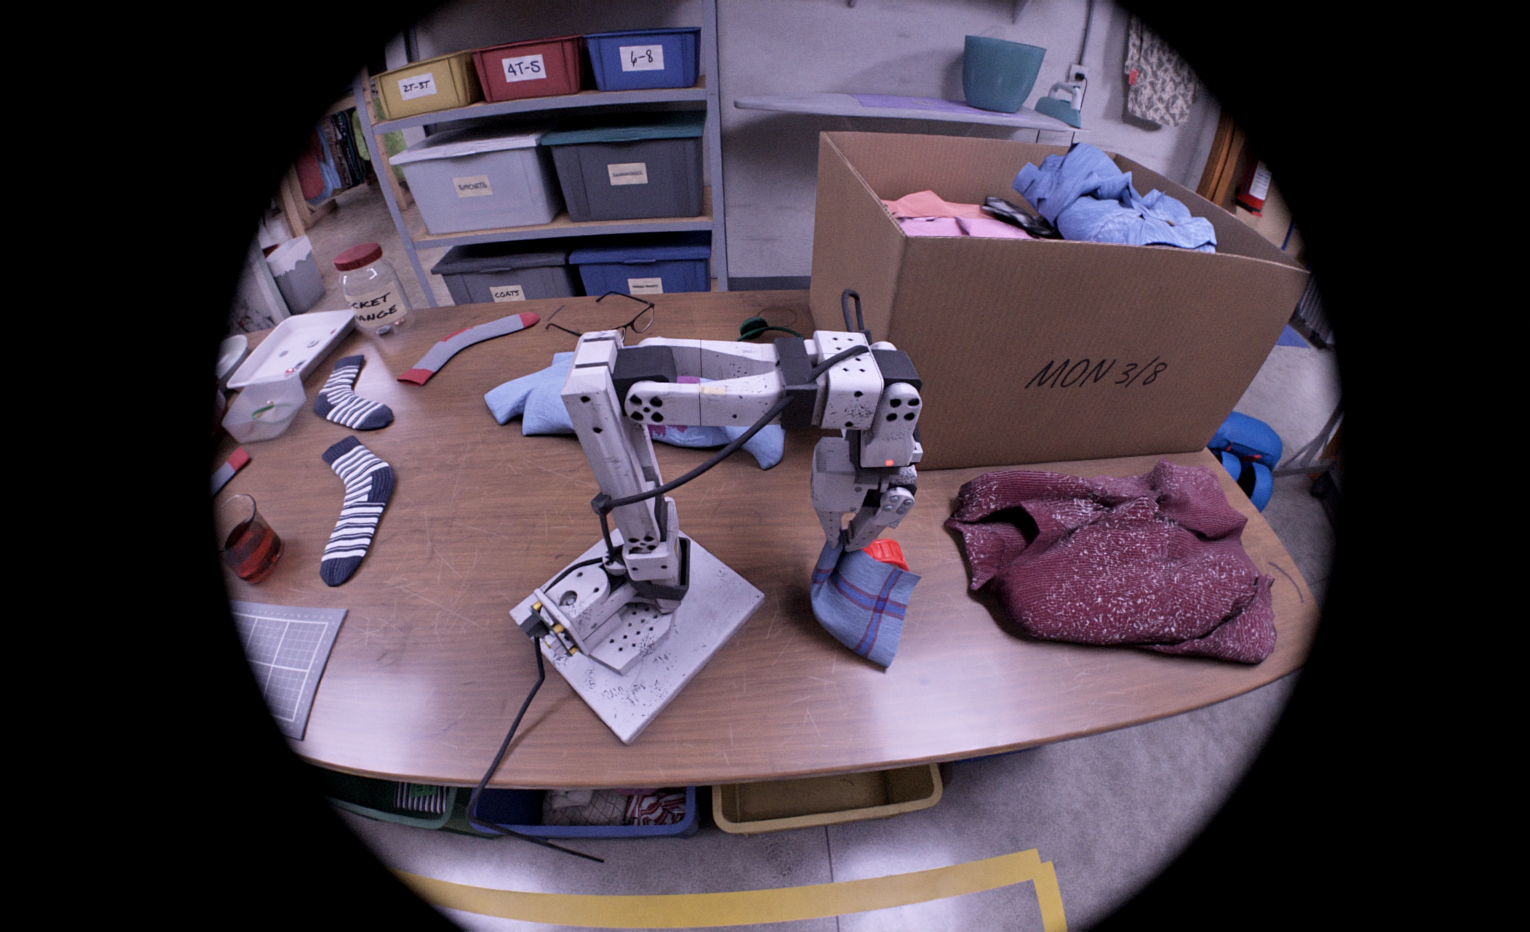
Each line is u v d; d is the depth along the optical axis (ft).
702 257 6.136
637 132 5.060
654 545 1.074
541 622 1.121
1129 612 1.313
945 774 2.632
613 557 1.218
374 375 2.270
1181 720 3.408
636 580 1.160
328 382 2.187
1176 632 1.277
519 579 1.502
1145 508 1.405
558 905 2.611
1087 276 1.331
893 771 3.097
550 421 1.887
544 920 2.534
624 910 2.628
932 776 2.487
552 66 4.531
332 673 1.241
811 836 2.974
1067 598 1.363
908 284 1.311
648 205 5.706
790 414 0.842
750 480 1.817
